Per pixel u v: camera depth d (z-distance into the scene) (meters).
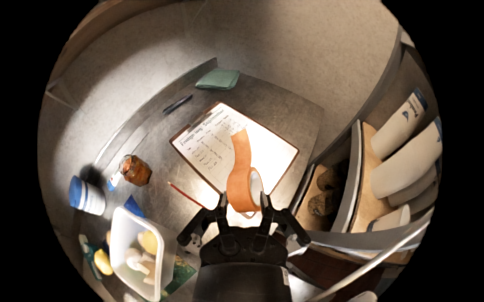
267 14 0.262
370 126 0.295
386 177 0.144
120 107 0.293
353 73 0.252
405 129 0.110
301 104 0.426
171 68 0.396
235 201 0.165
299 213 0.529
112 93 0.239
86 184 0.172
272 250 0.087
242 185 0.164
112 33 0.105
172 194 0.272
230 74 0.509
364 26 0.093
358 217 0.165
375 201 0.172
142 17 0.149
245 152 0.217
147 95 0.374
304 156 0.320
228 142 0.340
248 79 0.506
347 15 0.106
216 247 0.092
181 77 0.443
